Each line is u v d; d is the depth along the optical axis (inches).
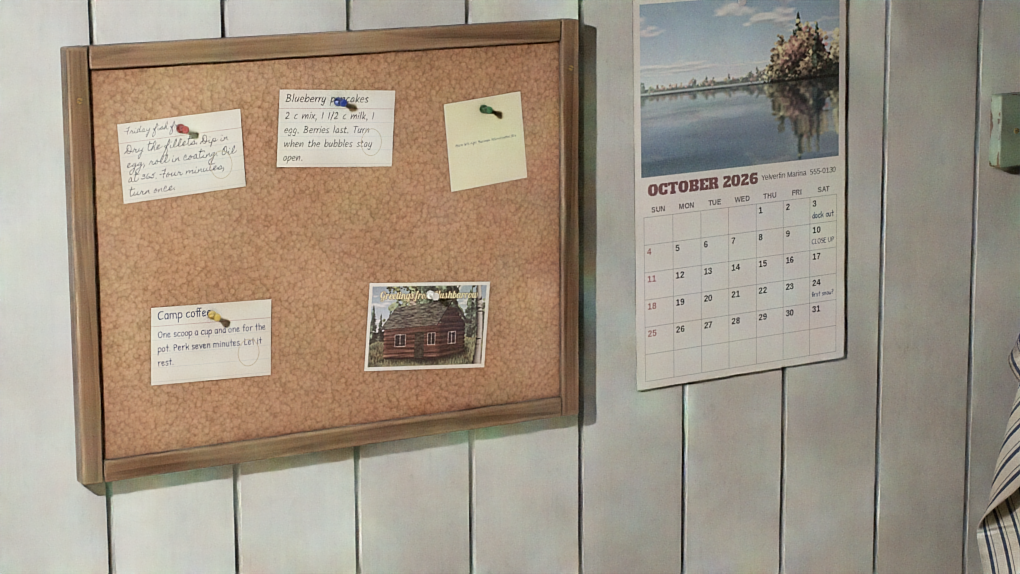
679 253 108.96
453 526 105.78
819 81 111.16
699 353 110.34
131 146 95.19
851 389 115.10
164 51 95.01
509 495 106.87
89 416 95.91
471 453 105.91
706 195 109.17
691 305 109.72
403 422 102.74
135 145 95.27
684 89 107.71
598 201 106.72
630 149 107.09
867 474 116.38
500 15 102.89
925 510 118.48
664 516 111.08
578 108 104.45
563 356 106.06
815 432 114.48
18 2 92.81
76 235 94.47
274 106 97.88
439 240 102.46
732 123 109.23
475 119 102.34
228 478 100.24
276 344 99.59
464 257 103.17
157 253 96.46
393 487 104.04
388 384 102.38
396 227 101.39
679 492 111.27
